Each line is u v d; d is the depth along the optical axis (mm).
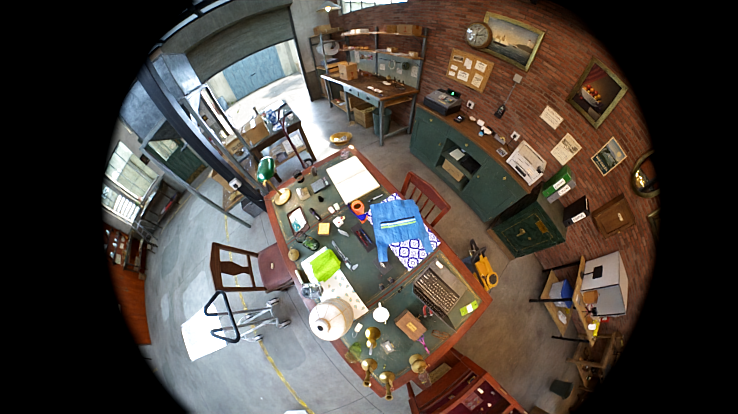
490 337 1151
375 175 1195
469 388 409
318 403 776
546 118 767
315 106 3318
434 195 952
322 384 926
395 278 851
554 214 909
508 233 1454
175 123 306
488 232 1751
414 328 647
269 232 1741
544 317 1117
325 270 823
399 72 1856
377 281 843
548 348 845
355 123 2814
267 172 761
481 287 803
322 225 982
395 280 846
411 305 776
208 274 1348
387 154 2372
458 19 705
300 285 809
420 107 1589
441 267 862
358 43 1946
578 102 395
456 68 1209
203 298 1150
